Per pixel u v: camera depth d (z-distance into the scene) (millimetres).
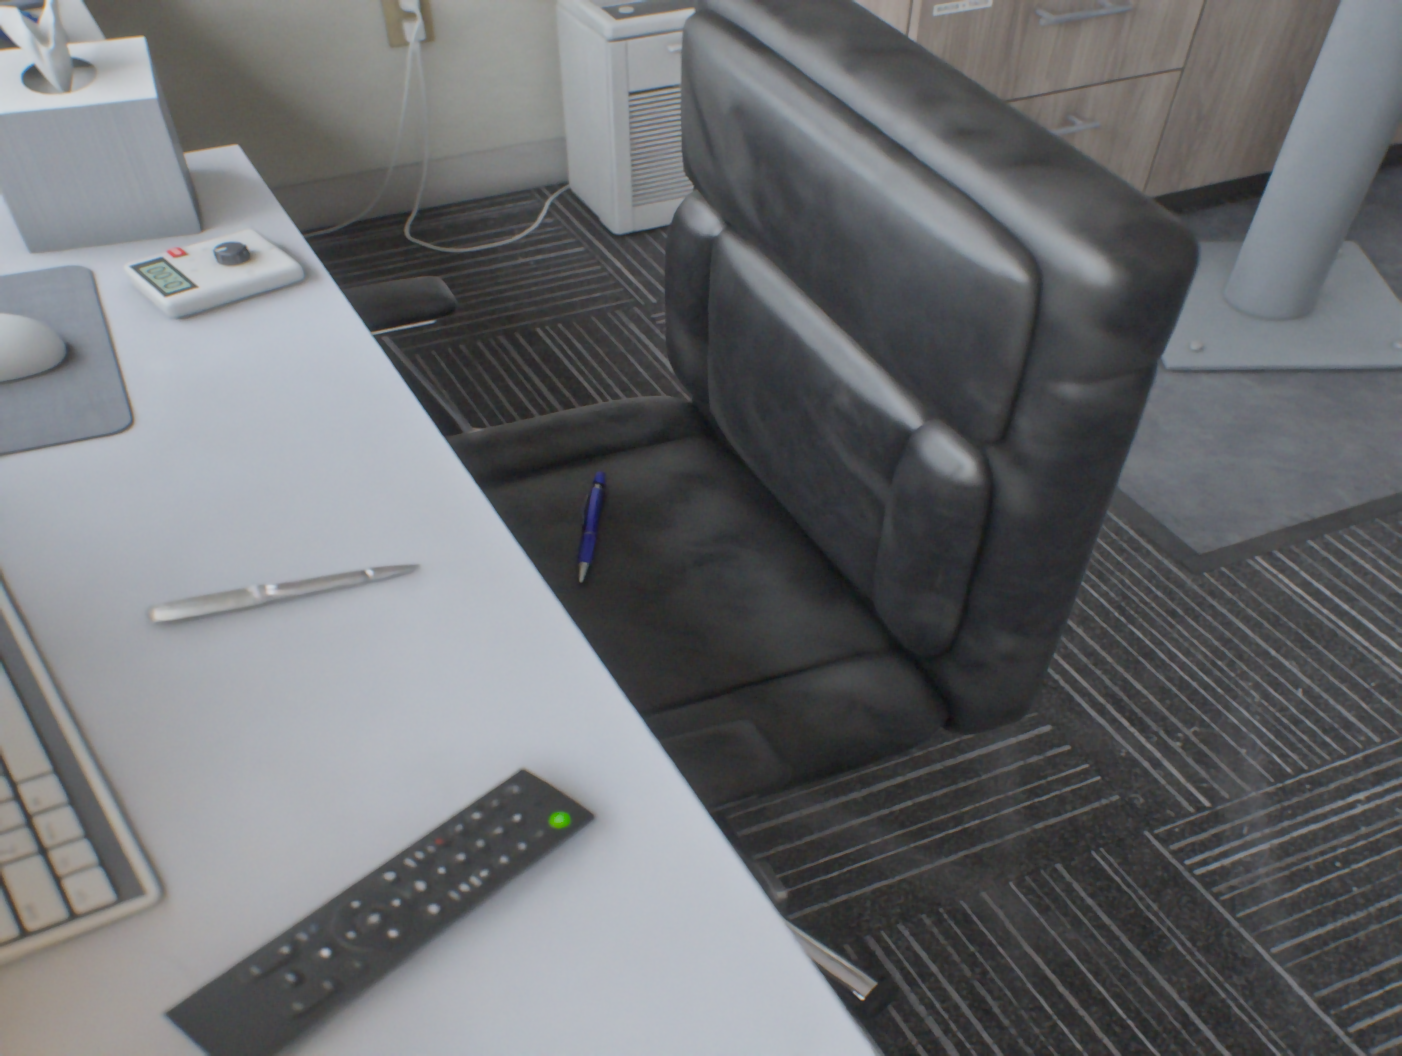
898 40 859
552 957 607
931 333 786
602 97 2187
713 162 961
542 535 1104
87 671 727
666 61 2152
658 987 597
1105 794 1528
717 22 928
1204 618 1730
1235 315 2211
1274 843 1482
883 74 824
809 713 974
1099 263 693
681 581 1066
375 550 798
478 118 2374
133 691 718
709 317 1092
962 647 966
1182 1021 1330
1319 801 1524
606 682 726
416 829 656
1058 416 773
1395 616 1736
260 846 648
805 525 1054
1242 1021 1331
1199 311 2218
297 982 578
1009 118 782
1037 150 753
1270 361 2118
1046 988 1354
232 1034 561
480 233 2400
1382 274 2328
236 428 881
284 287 1002
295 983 577
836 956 1276
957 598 921
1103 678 1654
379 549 799
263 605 765
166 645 742
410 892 611
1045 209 717
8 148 964
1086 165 743
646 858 646
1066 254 701
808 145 840
